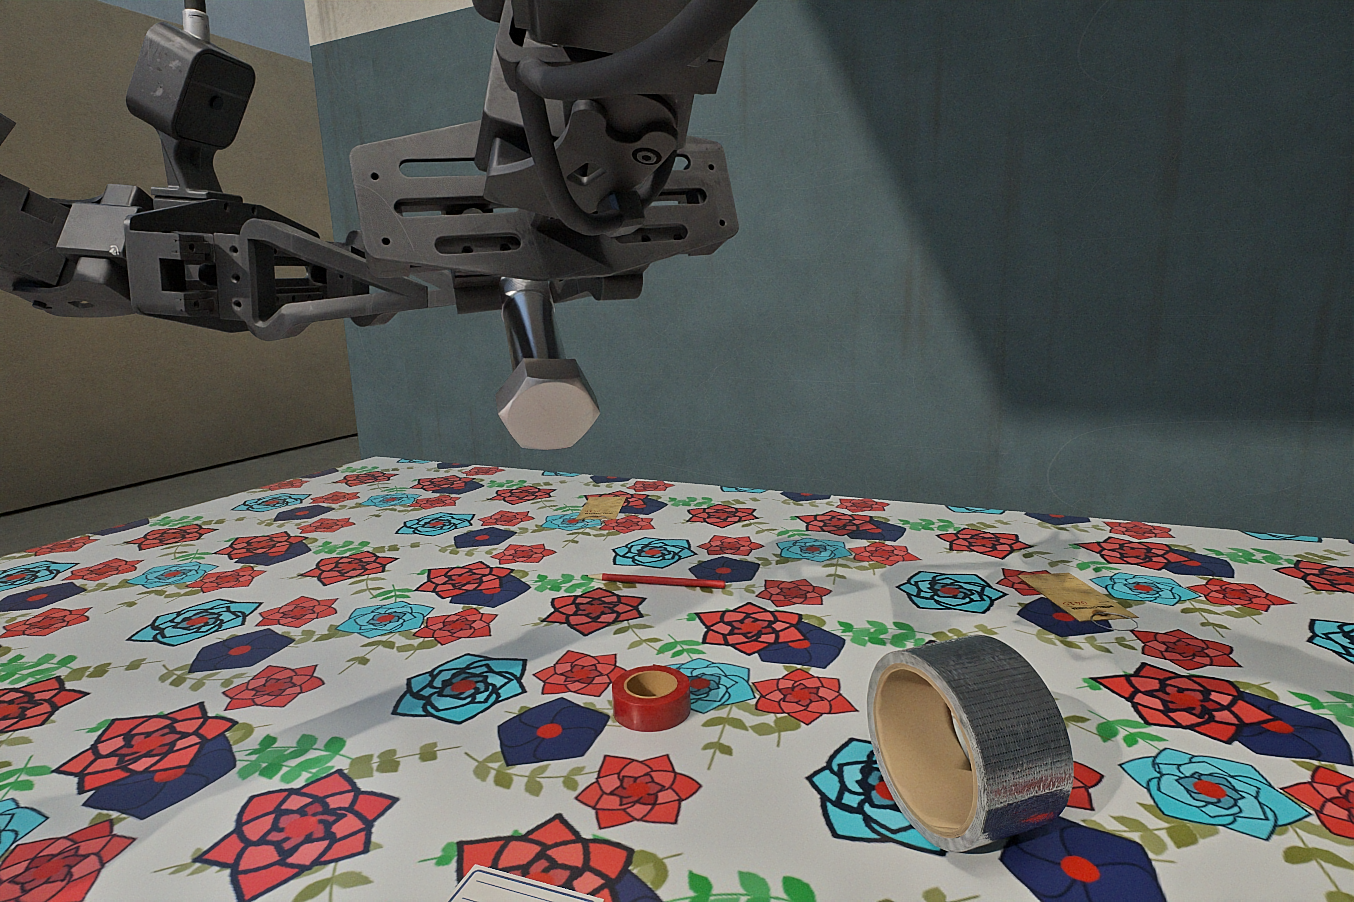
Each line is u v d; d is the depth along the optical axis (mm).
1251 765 427
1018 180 945
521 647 600
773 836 385
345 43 1358
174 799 429
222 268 341
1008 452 1015
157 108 359
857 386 1085
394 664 579
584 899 348
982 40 931
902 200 1008
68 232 367
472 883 359
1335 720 467
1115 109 887
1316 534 887
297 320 347
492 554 819
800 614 643
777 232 1090
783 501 983
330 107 1403
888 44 978
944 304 1012
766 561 770
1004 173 950
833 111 1023
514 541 859
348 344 1507
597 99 190
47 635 652
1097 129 899
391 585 739
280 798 427
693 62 142
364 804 420
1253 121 836
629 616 651
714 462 1208
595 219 211
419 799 422
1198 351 900
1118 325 930
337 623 656
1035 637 588
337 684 552
